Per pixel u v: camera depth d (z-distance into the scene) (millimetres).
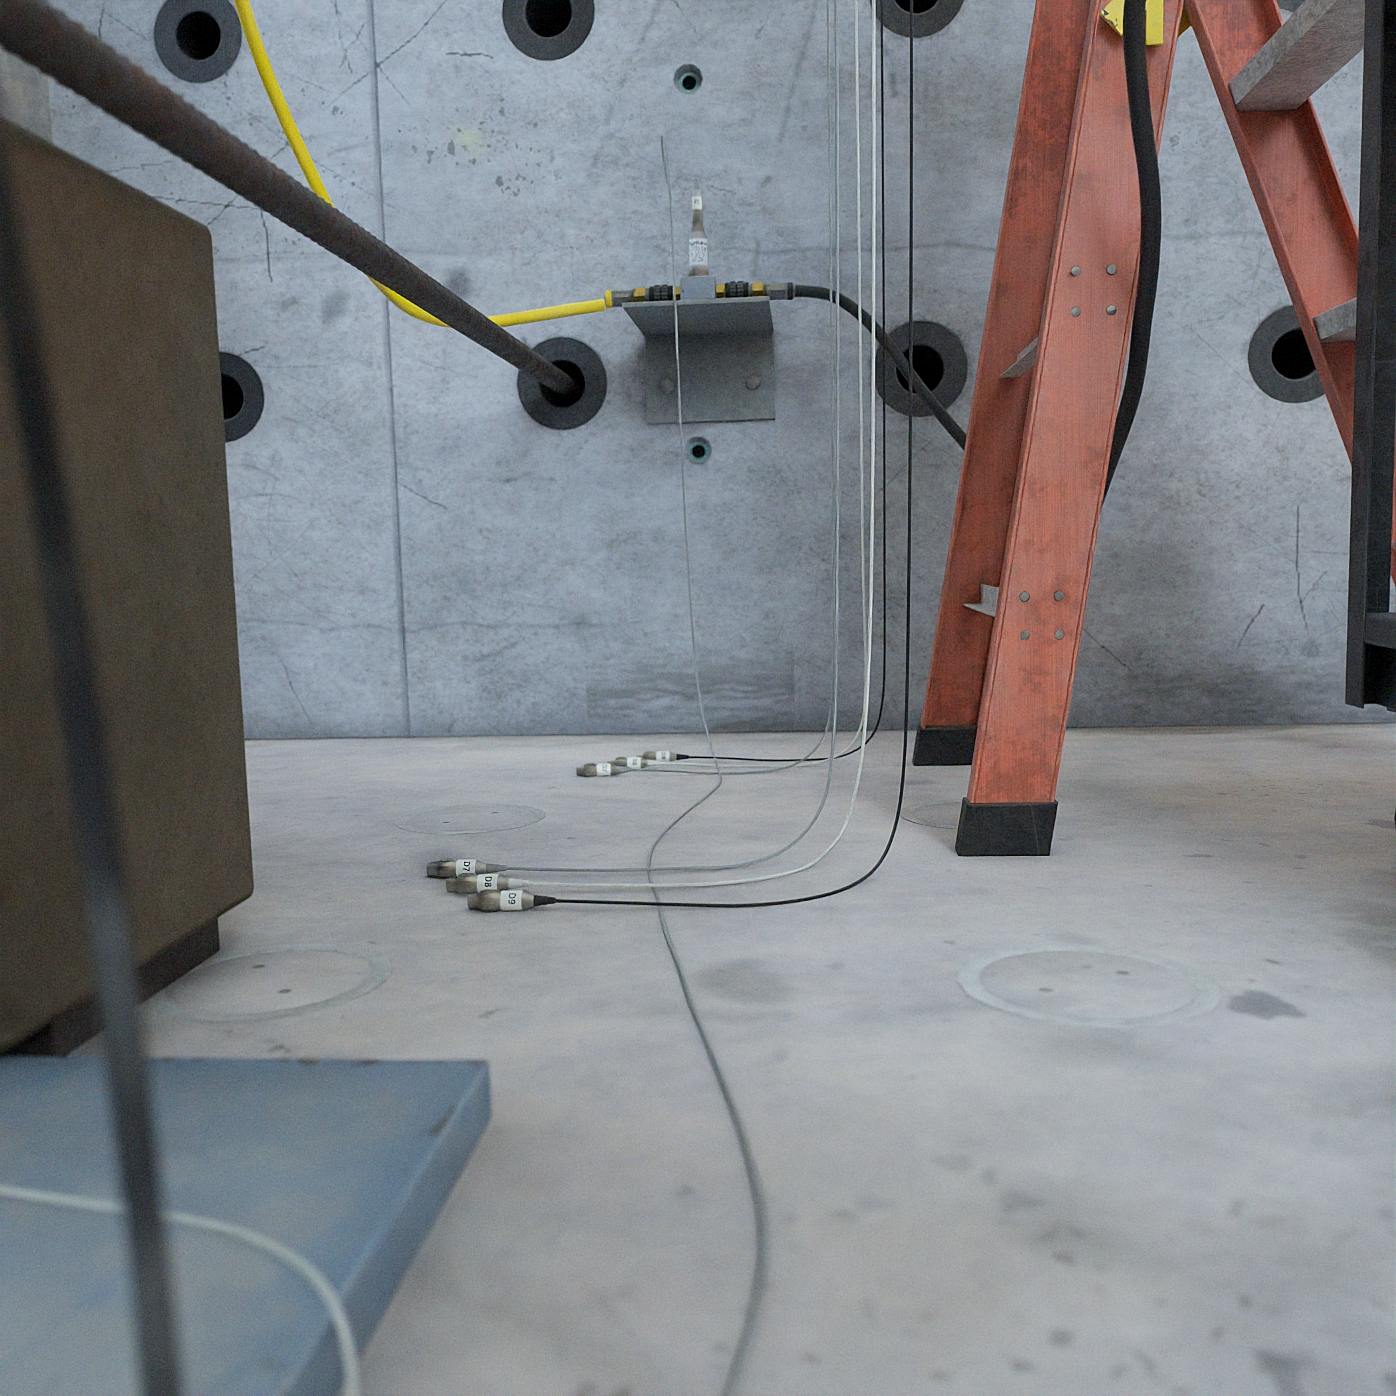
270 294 1886
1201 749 1628
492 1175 560
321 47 1841
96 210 715
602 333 1850
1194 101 1745
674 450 1859
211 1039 729
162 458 783
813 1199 532
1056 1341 433
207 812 834
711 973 819
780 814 1301
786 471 1848
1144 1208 517
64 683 275
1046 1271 475
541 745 1817
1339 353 1479
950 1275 474
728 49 1791
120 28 1863
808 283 1816
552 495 1882
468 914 969
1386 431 986
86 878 274
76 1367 384
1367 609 1001
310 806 1413
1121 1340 433
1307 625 1807
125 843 734
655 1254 493
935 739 1557
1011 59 1760
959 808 1303
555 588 1897
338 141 1853
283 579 1932
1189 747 1646
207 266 847
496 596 1906
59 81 623
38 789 652
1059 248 1063
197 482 828
